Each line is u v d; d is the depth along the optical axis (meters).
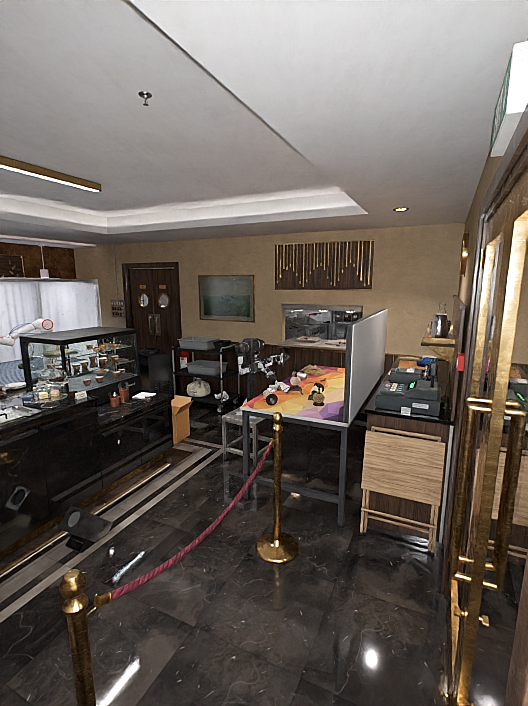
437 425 2.445
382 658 1.785
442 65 1.100
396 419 2.554
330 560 2.415
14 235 5.019
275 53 1.041
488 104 1.342
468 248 2.915
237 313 5.394
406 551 2.495
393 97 1.290
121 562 2.401
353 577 2.276
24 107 1.873
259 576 2.285
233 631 1.925
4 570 2.336
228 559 2.425
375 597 2.131
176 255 5.694
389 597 2.131
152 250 5.875
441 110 1.388
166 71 1.556
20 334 3.990
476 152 1.838
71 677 1.702
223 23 0.921
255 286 5.208
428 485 2.392
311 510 2.945
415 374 2.742
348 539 2.612
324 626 1.952
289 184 3.352
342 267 4.611
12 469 2.386
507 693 0.514
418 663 1.762
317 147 1.767
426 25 0.929
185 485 3.312
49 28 1.292
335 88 1.230
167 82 1.642
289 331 6.681
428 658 1.785
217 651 1.821
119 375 3.761
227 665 1.754
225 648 1.835
